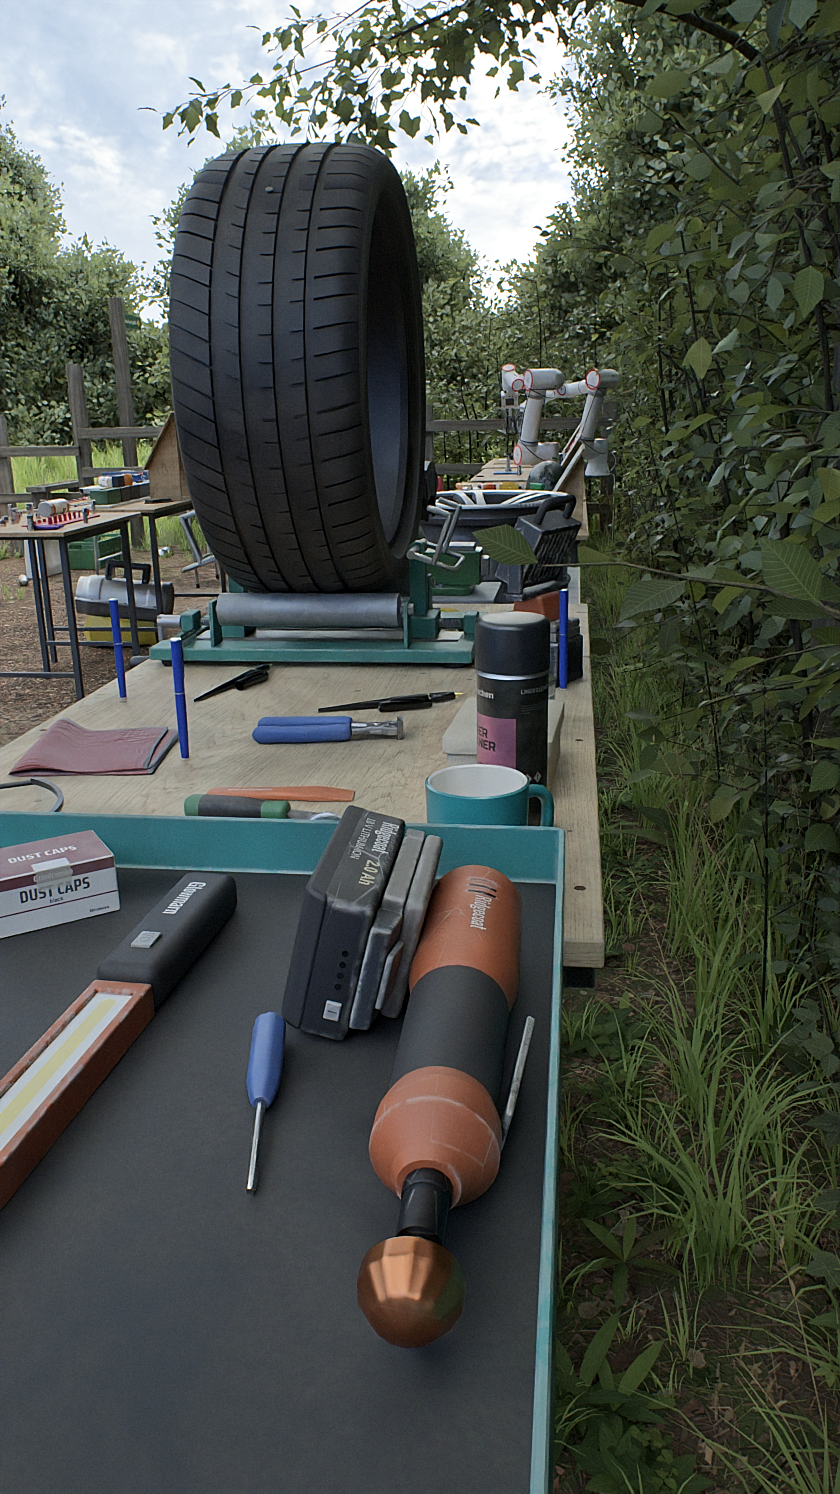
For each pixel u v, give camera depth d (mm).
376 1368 382
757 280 3100
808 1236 1643
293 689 1551
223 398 1408
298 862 788
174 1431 360
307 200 1403
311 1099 531
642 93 19925
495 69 10463
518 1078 494
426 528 3064
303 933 561
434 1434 357
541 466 5296
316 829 778
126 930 709
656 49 19741
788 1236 1509
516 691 948
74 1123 518
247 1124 514
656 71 19906
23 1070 527
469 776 904
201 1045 579
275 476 1449
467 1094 449
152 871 799
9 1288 421
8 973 658
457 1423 361
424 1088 449
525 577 1495
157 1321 404
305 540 1523
